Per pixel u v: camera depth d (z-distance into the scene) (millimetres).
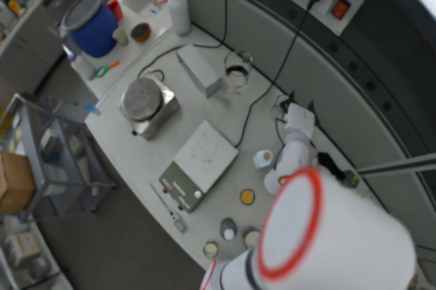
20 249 1000
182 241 618
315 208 115
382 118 384
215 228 627
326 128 650
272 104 705
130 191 1534
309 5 303
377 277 97
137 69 742
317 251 103
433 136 253
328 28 346
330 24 325
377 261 98
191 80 726
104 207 1506
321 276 104
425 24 115
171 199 645
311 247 104
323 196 117
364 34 276
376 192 615
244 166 664
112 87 726
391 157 435
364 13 241
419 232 461
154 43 764
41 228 1447
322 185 124
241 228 626
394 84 289
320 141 678
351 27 291
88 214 1492
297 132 461
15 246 960
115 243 1449
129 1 914
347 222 108
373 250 101
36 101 1741
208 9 620
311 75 518
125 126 695
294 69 561
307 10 320
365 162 571
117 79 736
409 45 200
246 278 237
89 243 1441
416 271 545
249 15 510
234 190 650
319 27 361
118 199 1521
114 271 1398
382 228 110
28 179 659
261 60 660
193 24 785
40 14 1110
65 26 517
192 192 573
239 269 266
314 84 537
